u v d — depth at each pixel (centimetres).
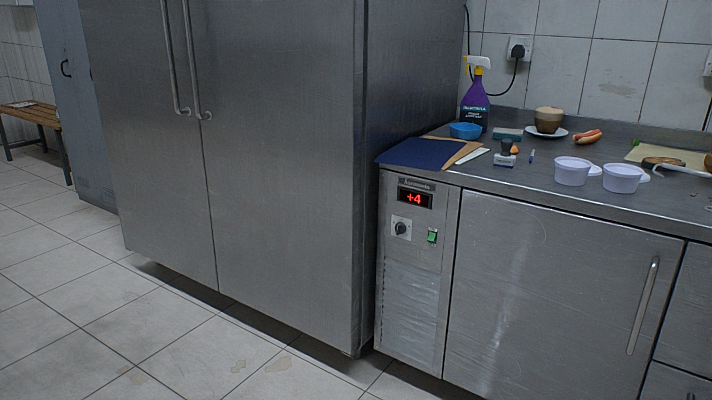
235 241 194.2
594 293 129.0
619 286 124.7
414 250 158.0
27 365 189.6
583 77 177.9
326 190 157.8
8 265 257.5
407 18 154.5
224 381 183.0
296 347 200.8
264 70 156.5
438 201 147.1
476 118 177.2
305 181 161.9
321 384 182.1
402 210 155.7
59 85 302.5
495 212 137.7
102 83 212.3
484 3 189.3
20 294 233.3
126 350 198.1
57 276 248.2
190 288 239.5
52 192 349.8
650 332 124.0
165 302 228.6
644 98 169.3
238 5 154.0
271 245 182.4
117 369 188.1
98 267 256.6
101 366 189.5
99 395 176.0
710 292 113.4
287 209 171.2
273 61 153.2
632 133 172.4
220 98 172.5
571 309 134.0
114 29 194.9
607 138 175.0
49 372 186.3
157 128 199.8
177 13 171.1
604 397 136.8
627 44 167.1
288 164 163.8
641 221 117.0
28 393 176.6
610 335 130.2
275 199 173.0
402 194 153.1
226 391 178.4
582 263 128.3
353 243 159.7
